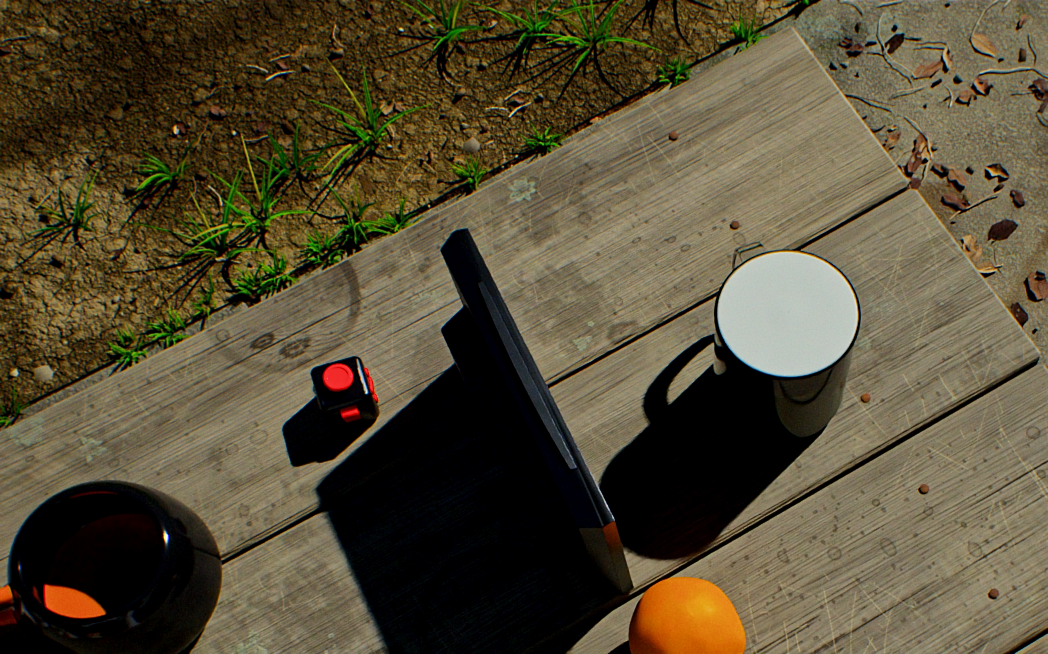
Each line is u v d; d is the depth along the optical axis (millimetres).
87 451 1001
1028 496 989
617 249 1048
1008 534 981
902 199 1058
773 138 1075
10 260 1940
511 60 2033
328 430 1006
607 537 866
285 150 1984
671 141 1074
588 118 1999
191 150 1986
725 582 971
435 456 999
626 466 996
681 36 2041
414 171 1978
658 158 1070
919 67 2017
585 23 2046
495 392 918
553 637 962
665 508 987
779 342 916
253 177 1933
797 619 963
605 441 1002
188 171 1975
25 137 1997
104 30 2045
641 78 2017
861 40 2033
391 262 1045
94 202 1935
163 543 913
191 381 1017
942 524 983
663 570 974
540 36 2041
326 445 1002
